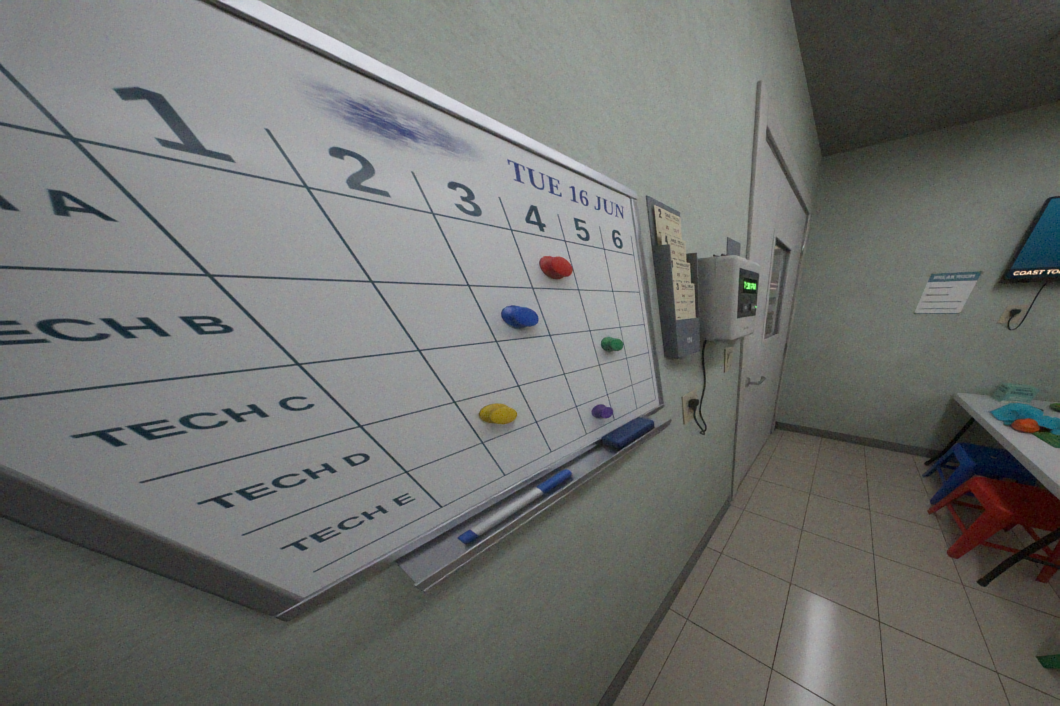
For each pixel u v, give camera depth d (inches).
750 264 23.64
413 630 11.50
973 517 56.57
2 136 4.23
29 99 4.31
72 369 5.00
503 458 12.56
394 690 11.45
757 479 69.77
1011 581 43.68
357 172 7.15
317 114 6.46
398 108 7.46
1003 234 50.02
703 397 32.83
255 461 6.91
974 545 45.13
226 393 6.35
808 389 84.15
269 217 6.26
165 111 5.12
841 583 43.79
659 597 37.19
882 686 32.04
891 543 50.83
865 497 62.80
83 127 4.64
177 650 6.88
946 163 48.62
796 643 36.20
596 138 13.03
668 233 18.96
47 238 4.62
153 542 5.98
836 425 86.41
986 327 57.90
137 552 5.86
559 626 19.94
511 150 9.90
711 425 37.94
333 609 9.19
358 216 7.34
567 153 12.05
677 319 21.07
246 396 6.58
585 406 16.13
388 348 8.45
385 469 9.10
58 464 5.09
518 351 11.93
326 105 6.53
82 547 5.64
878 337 68.02
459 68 8.57
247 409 6.63
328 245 7.04
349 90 6.74
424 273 8.73
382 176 7.52
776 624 38.36
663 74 15.52
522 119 10.32
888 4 26.98
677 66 16.27
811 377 81.62
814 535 52.83
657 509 29.51
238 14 5.43
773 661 34.46
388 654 10.93
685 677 33.08
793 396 87.84
